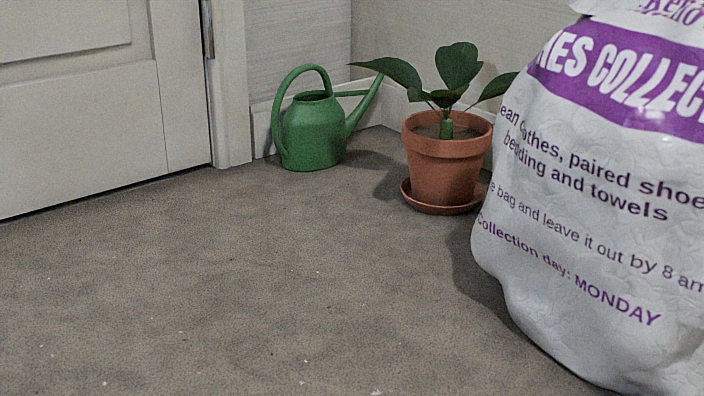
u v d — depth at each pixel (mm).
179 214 1113
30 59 1031
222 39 1176
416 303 910
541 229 758
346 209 1134
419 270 978
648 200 647
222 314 885
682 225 637
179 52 1155
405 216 1115
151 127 1171
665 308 670
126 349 823
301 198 1166
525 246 795
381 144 1372
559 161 713
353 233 1067
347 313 889
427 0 1295
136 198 1160
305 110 1222
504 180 800
